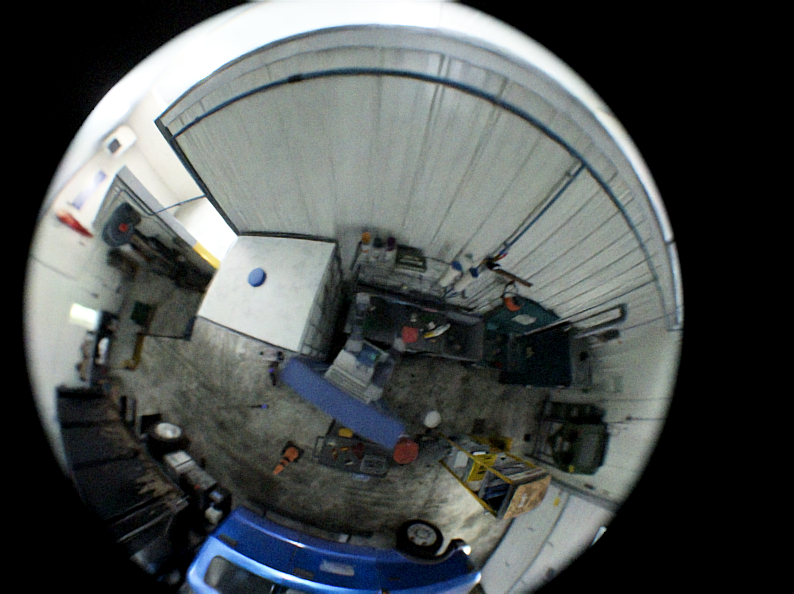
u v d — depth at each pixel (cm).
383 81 26.3
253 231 145.3
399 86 27.1
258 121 45.0
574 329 107.4
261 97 32.1
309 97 35.5
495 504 67.6
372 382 92.6
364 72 21.7
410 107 35.1
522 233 63.7
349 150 62.4
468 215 78.3
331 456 144.0
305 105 39.2
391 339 174.1
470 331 196.5
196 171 69.8
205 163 64.2
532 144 24.4
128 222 93.0
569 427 107.1
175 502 57.5
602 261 37.2
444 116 34.0
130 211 96.2
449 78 17.8
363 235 106.0
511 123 22.4
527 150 28.3
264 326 112.0
